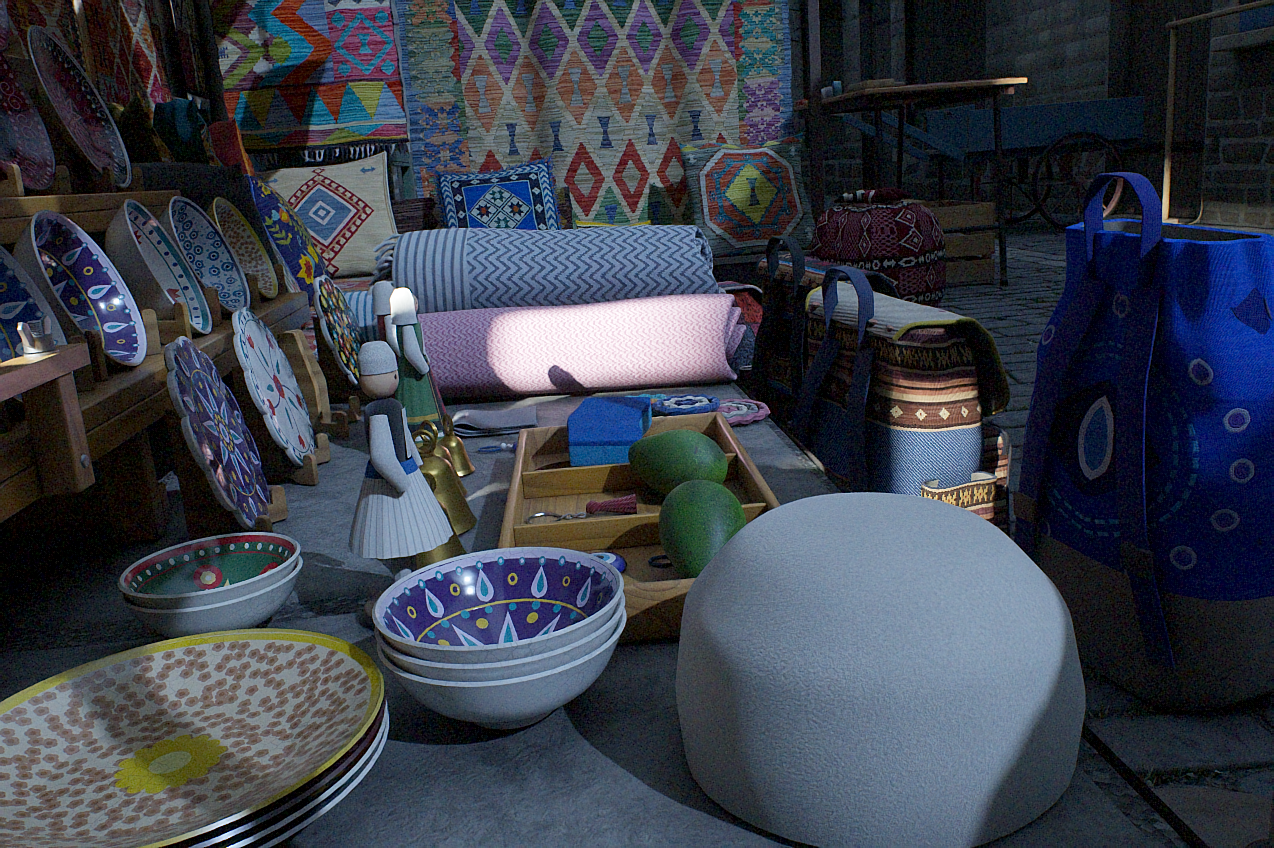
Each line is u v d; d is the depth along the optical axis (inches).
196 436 30.04
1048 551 43.68
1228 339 35.15
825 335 50.50
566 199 133.93
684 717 18.48
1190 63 231.88
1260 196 205.98
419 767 20.06
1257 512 35.88
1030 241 215.04
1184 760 35.62
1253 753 35.69
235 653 21.97
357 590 29.28
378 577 30.01
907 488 47.36
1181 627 37.49
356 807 18.94
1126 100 225.37
